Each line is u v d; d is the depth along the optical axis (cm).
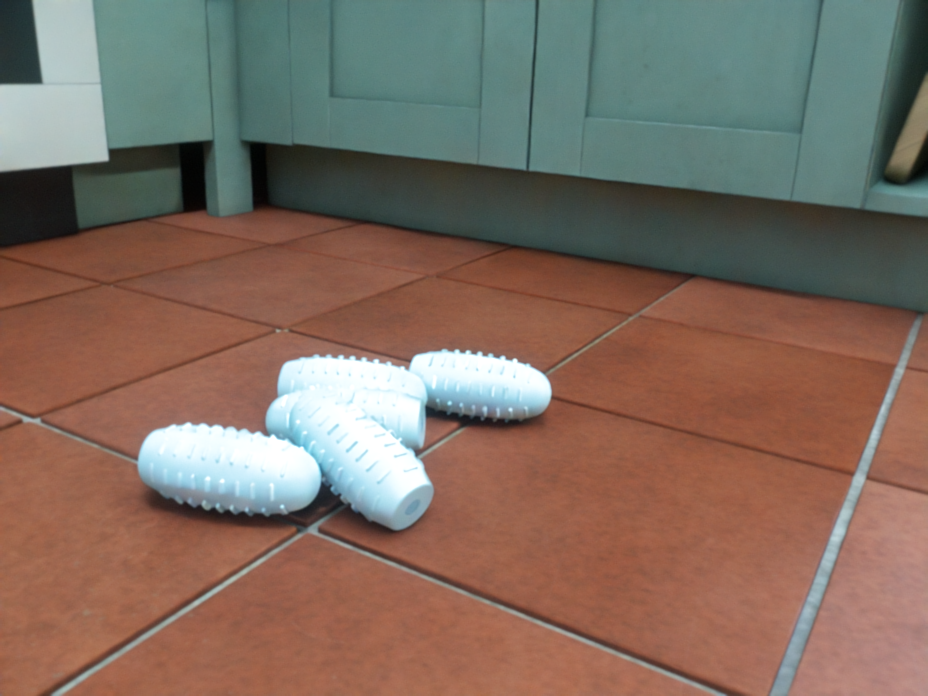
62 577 38.2
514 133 94.7
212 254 96.1
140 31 99.7
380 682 32.6
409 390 52.5
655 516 45.1
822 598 38.9
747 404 60.2
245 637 34.8
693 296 86.8
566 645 35.1
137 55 100.0
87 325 71.1
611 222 99.0
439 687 32.5
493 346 69.9
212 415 55.1
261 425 54.0
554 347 70.3
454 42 96.5
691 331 75.7
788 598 38.7
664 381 63.9
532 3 89.6
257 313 76.0
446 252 101.3
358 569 39.6
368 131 104.9
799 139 79.7
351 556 40.6
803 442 54.6
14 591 37.1
